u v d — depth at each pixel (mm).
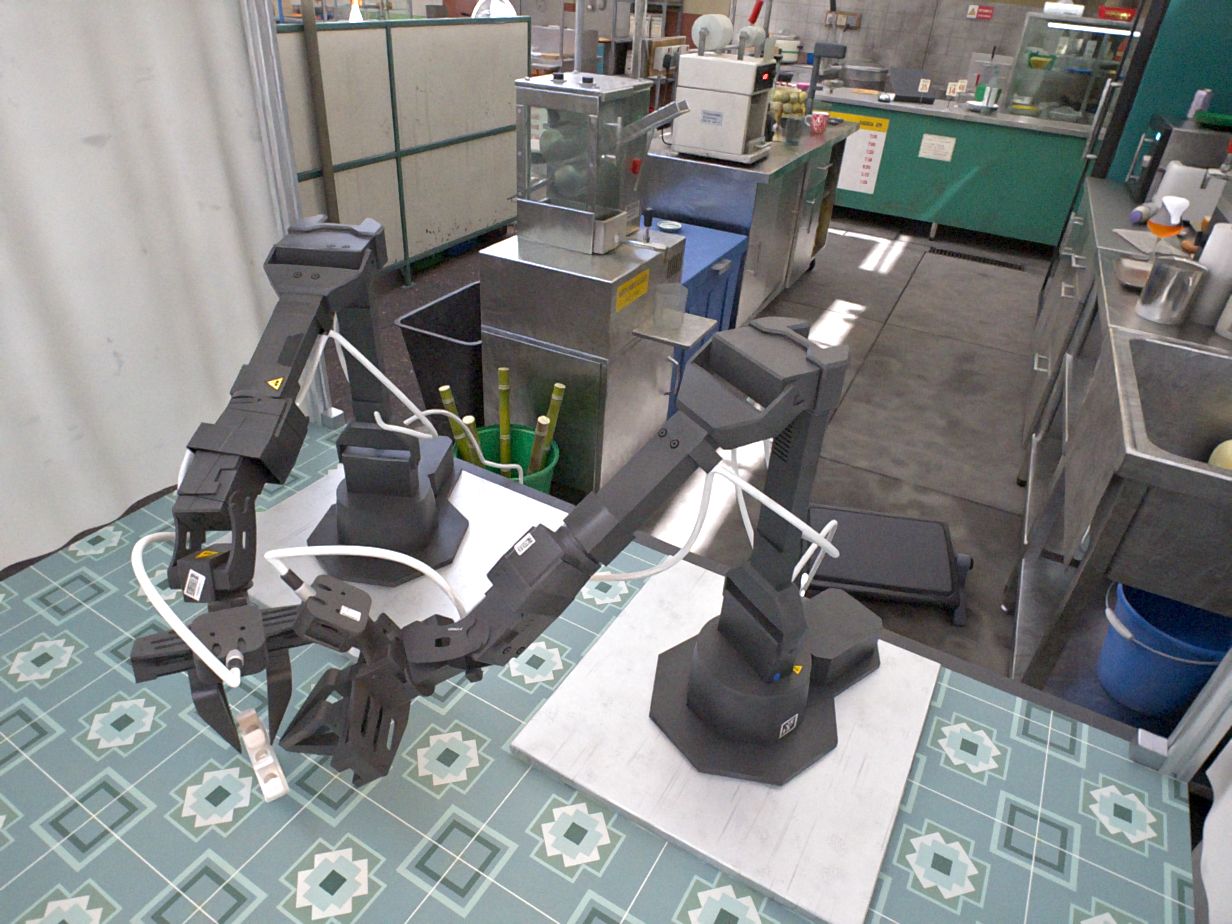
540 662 918
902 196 5375
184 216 1056
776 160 3160
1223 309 1769
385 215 3762
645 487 594
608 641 934
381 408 947
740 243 2973
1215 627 1632
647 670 898
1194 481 1237
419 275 4221
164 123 990
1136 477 1276
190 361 1121
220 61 1029
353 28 3306
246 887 673
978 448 2978
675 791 766
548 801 765
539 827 741
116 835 704
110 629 917
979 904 698
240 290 1157
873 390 3350
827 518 2258
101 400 1040
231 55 1034
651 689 875
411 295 3966
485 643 586
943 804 786
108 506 1077
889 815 756
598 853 722
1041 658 1527
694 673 822
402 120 3672
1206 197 2636
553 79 2040
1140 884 720
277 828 722
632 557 1093
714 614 984
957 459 2898
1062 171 4865
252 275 1175
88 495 1050
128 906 651
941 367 3601
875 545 2190
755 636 783
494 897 681
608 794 759
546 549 571
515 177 4655
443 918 663
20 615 926
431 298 3946
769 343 614
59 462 1006
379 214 3724
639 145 2226
